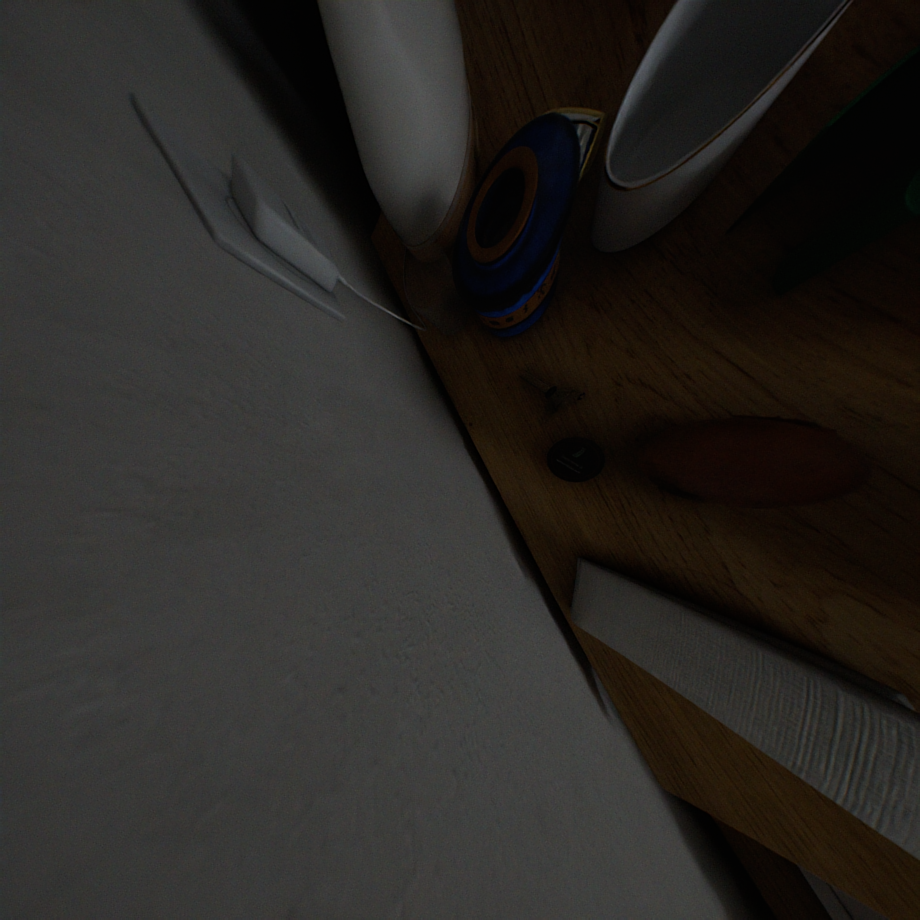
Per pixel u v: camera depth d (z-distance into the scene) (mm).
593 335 238
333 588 107
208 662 78
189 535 84
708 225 203
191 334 118
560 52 251
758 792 229
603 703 295
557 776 178
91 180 129
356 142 255
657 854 238
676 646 211
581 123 222
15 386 82
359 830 92
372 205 647
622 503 238
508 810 138
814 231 180
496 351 295
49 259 103
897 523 181
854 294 180
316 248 192
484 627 181
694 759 244
